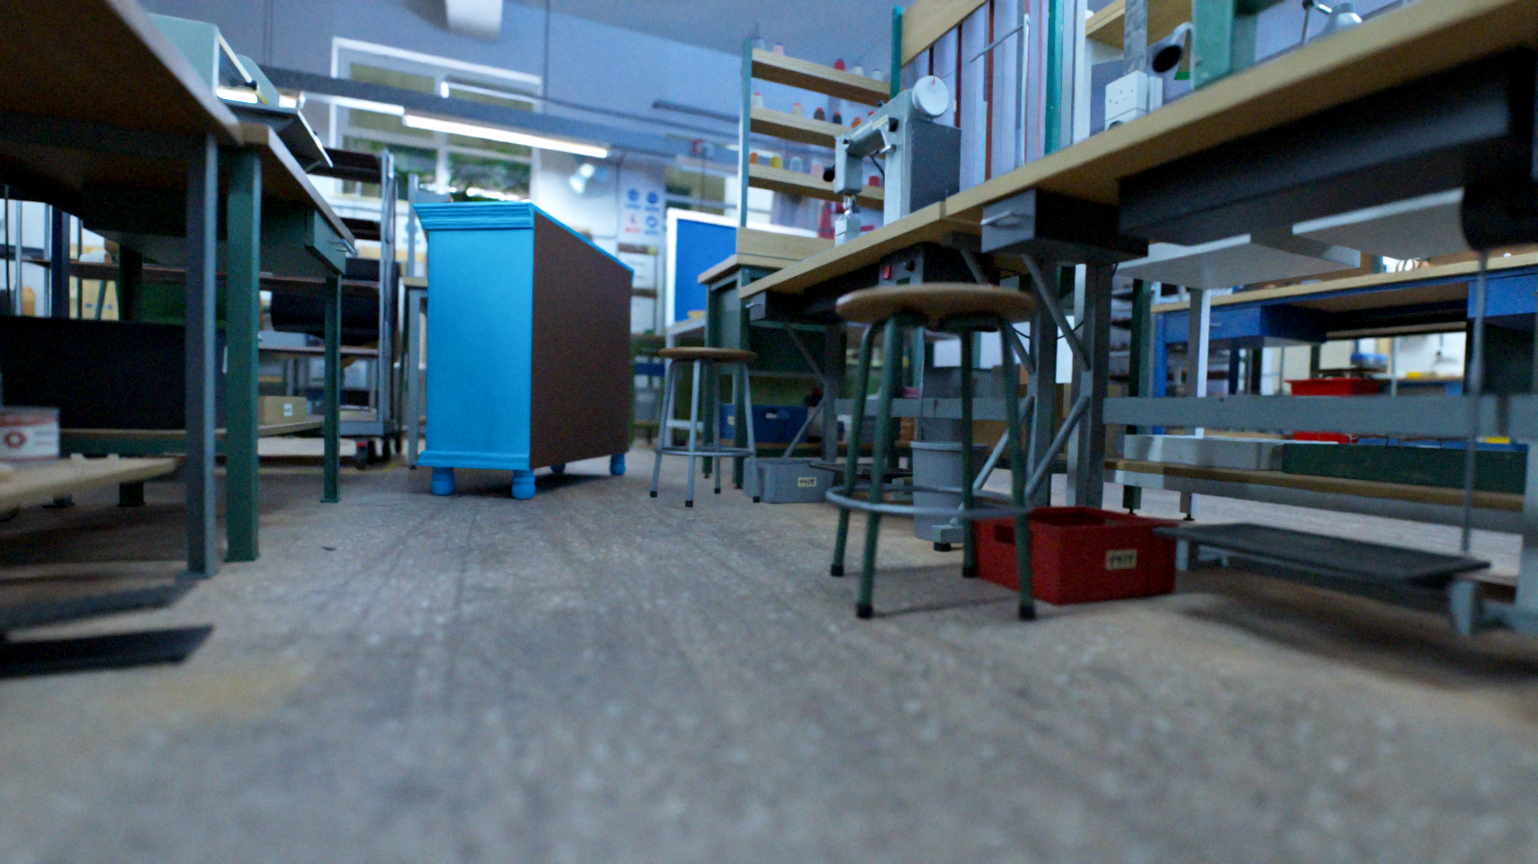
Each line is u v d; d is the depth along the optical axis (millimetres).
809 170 6246
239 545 1218
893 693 737
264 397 1575
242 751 566
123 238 1484
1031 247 1269
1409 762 598
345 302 3406
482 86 5153
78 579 1061
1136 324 2143
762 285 2284
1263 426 1154
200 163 1093
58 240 1705
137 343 1196
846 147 2109
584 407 2535
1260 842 481
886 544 1582
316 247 1596
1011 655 864
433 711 658
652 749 600
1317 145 852
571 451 2431
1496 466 1168
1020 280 2162
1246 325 2959
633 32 6152
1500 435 870
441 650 822
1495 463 1170
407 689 706
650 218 6297
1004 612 1055
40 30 765
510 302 2103
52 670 691
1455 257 2823
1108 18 1765
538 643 859
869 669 805
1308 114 880
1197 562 1112
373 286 2835
